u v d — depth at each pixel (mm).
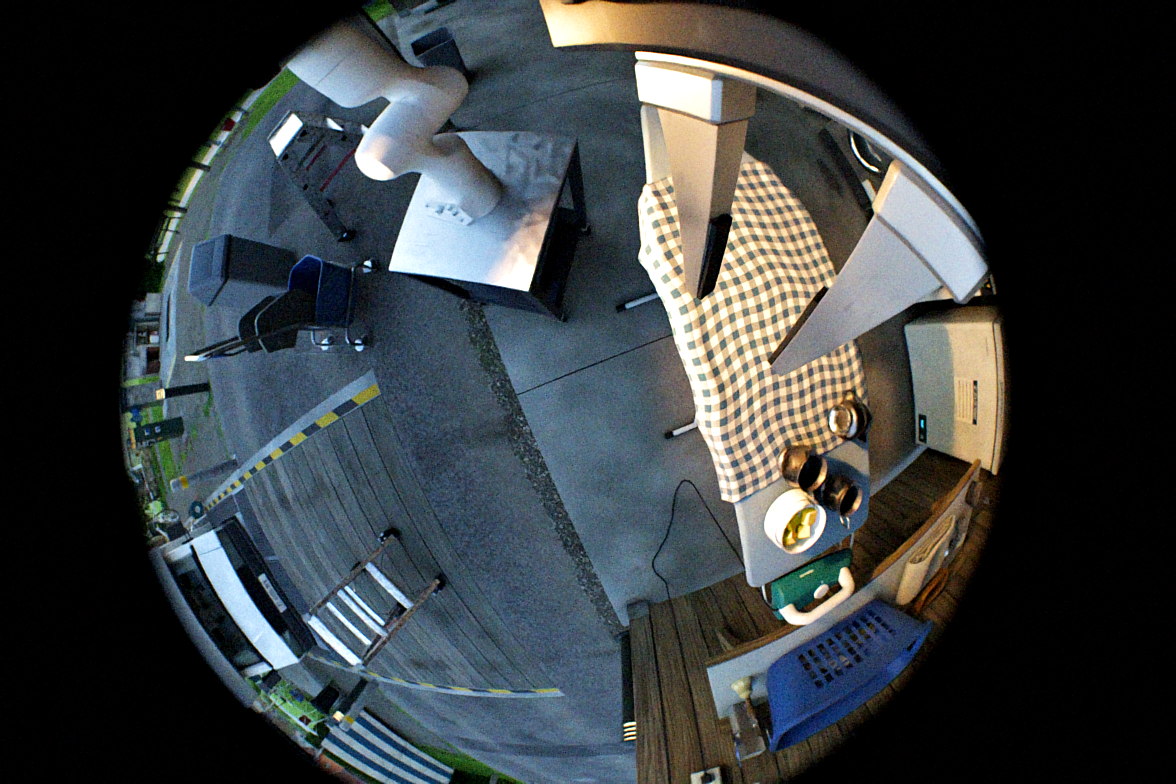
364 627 1904
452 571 1636
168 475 2728
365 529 1680
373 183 1357
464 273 692
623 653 1425
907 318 1102
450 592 1669
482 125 1246
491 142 633
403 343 1465
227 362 1713
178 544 1481
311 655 2347
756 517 511
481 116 1236
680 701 780
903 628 291
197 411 1941
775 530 463
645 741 635
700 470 1389
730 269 457
